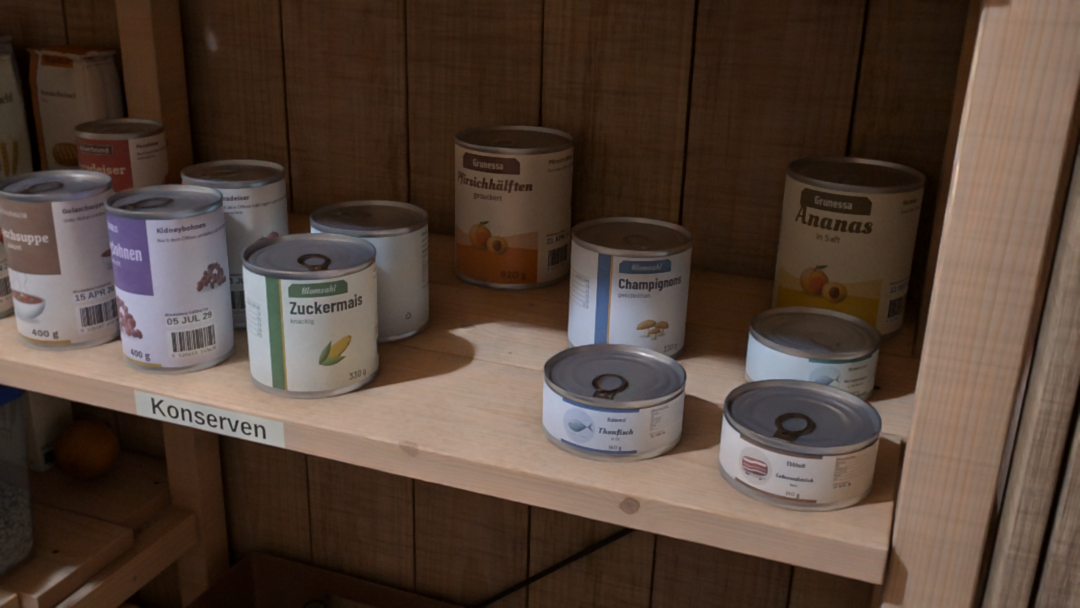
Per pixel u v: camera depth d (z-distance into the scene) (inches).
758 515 21.04
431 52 37.26
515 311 31.68
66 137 40.37
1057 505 17.71
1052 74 16.74
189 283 26.12
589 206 36.93
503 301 32.48
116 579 41.85
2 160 37.47
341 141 39.82
